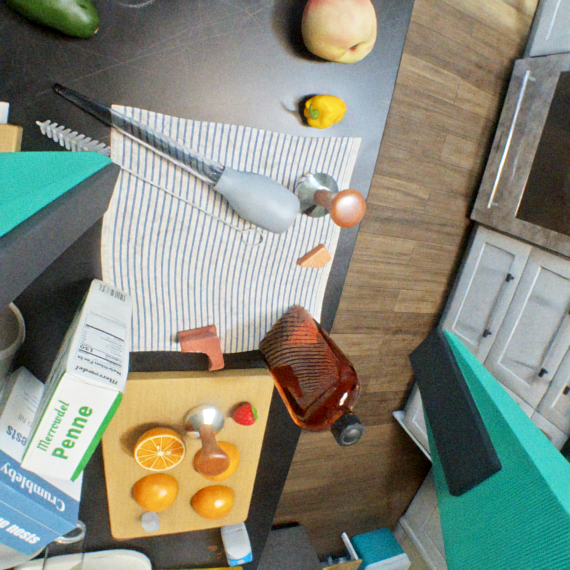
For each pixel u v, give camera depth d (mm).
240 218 466
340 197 395
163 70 373
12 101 338
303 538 2160
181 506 610
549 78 1292
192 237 457
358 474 2330
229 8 366
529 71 1333
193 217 447
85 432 299
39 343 447
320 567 1991
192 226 451
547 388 1304
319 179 458
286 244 499
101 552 621
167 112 392
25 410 406
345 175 485
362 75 439
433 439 64
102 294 412
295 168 461
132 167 403
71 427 293
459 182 1669
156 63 368
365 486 2420
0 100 334
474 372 62
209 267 479
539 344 1356
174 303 483
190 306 492
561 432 1225
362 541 2639
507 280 1470
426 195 1639
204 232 459
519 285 1455
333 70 427
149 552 672
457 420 58
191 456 569
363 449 2231
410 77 1396
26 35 319
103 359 312
